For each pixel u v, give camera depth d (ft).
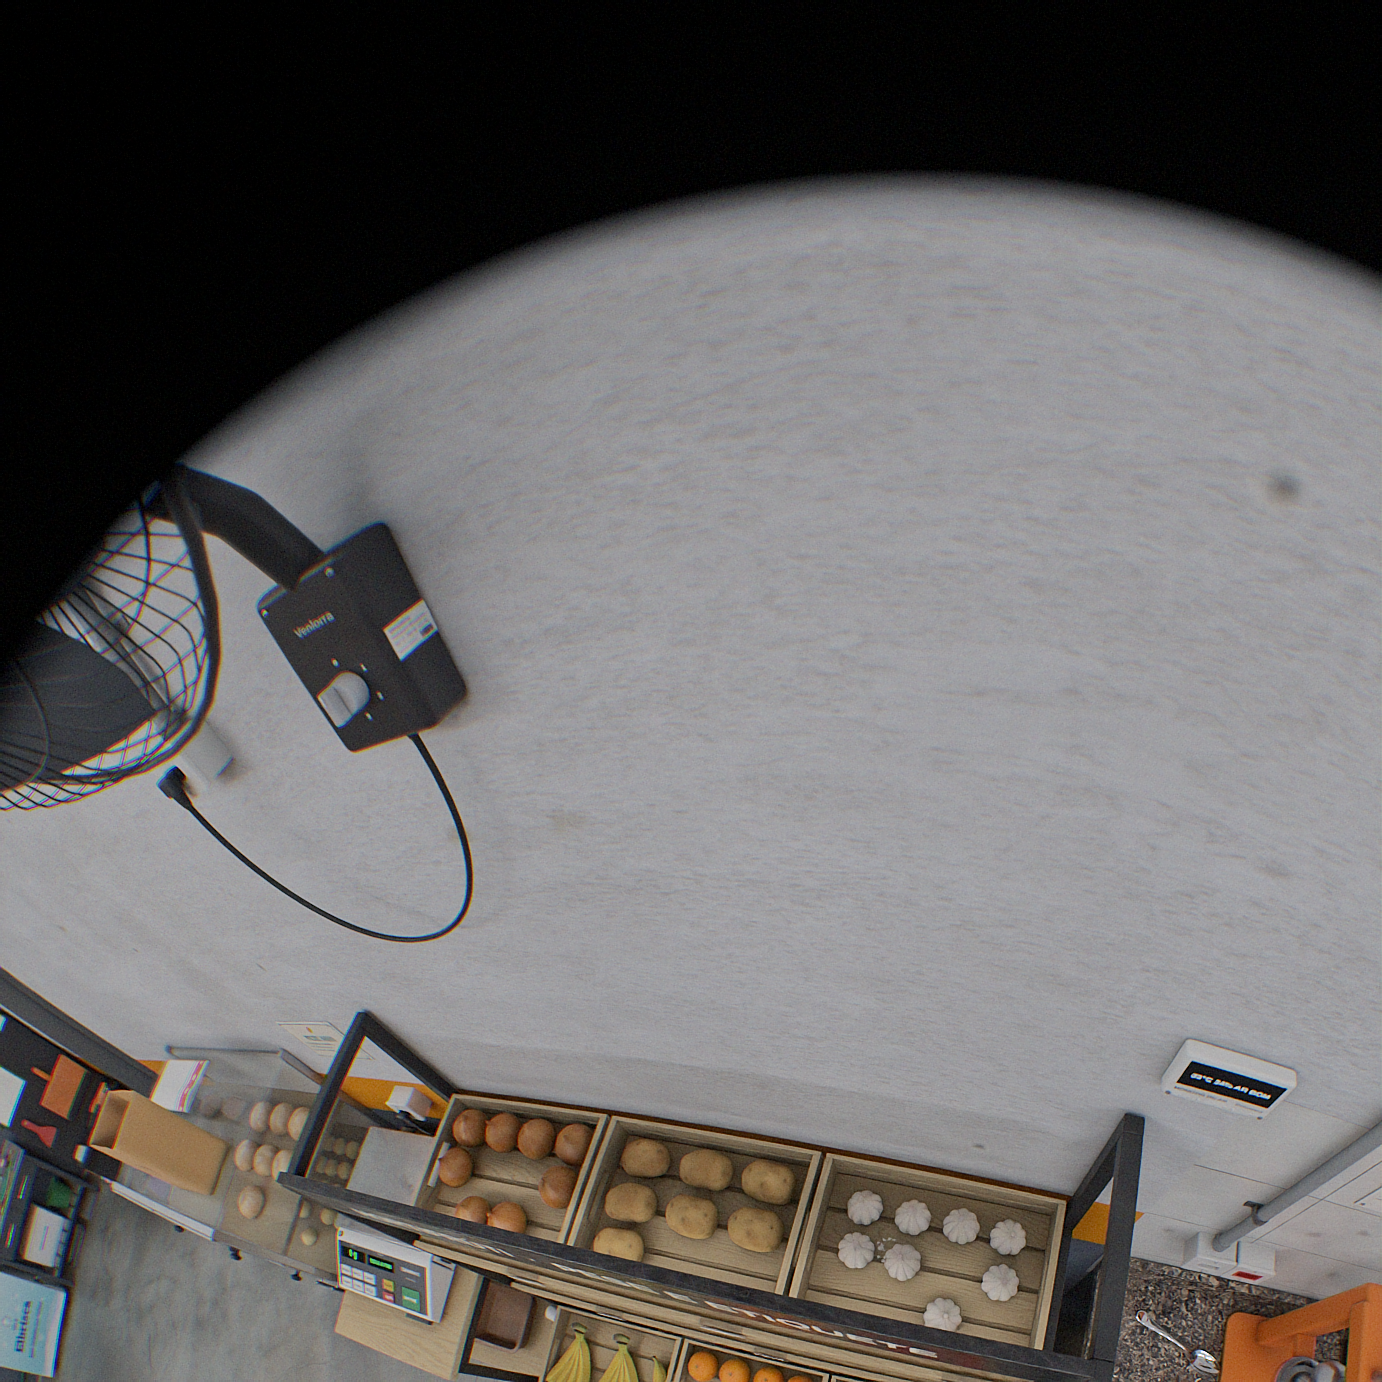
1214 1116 2.280
